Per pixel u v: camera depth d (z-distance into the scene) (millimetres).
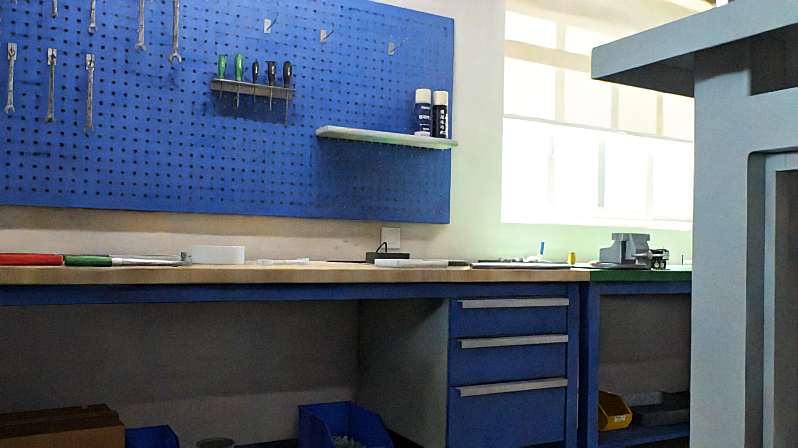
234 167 2531
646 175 3814
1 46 2175
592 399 2415
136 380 2382
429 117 2850
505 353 2236
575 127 3433
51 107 2206
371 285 2011
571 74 3435
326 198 2708
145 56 2384
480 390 2148
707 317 548
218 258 2044
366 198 2793
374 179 2812
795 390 629
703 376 549
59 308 2268
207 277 1746
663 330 3669
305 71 2671
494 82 3144
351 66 2767
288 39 2639
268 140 2595
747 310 521
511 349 2249
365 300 2658
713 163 548
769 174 530
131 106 2361
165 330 2431
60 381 2267
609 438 2700
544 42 3354
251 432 2577
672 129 3791
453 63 3036
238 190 2538
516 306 2220
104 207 2315
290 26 2643
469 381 2167
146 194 2405
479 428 2183
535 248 3250
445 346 2155
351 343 2781
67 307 2280
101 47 2339
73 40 2275
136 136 2367
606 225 3654
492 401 2209
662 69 627
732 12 471
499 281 2194
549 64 3366
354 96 2772
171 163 2423
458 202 3041
